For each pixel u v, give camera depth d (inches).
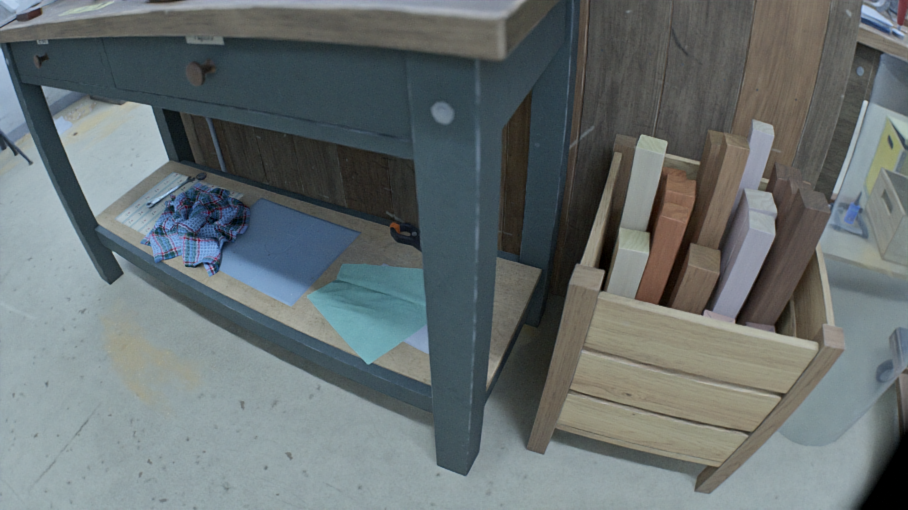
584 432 30.34
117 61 25.87
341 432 37.65
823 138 26.48
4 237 62.31
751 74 27.69
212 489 32.85
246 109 22.37
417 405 33.25
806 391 19.05
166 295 51.57
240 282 41.85
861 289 40.26
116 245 47.73
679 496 28.68
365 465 35.01
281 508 31.79
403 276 41.18
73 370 42.20
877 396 28.70
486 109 16.67
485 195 18.74
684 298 27.28
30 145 90.17
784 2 23.66
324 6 15.11
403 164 48.15
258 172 60.34
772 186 26.49
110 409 38.67
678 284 27.97
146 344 45.66
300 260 43.75
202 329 47.42
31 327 46.90
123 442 35.80
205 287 41.54
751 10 25.38
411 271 41.65
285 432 37.70
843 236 38.97
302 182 57.32
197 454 35.55
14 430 34.71
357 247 44.69
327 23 15.41
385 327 36.84
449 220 19.35
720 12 26.73
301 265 43.21
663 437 26.87
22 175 78.91
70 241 60.59
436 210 19.39
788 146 28.52
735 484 27.94
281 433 37.62
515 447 35.24
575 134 37.67
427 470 34.34
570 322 24.94
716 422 23.85
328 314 38.34
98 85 28.81
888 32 23.23
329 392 41.03
